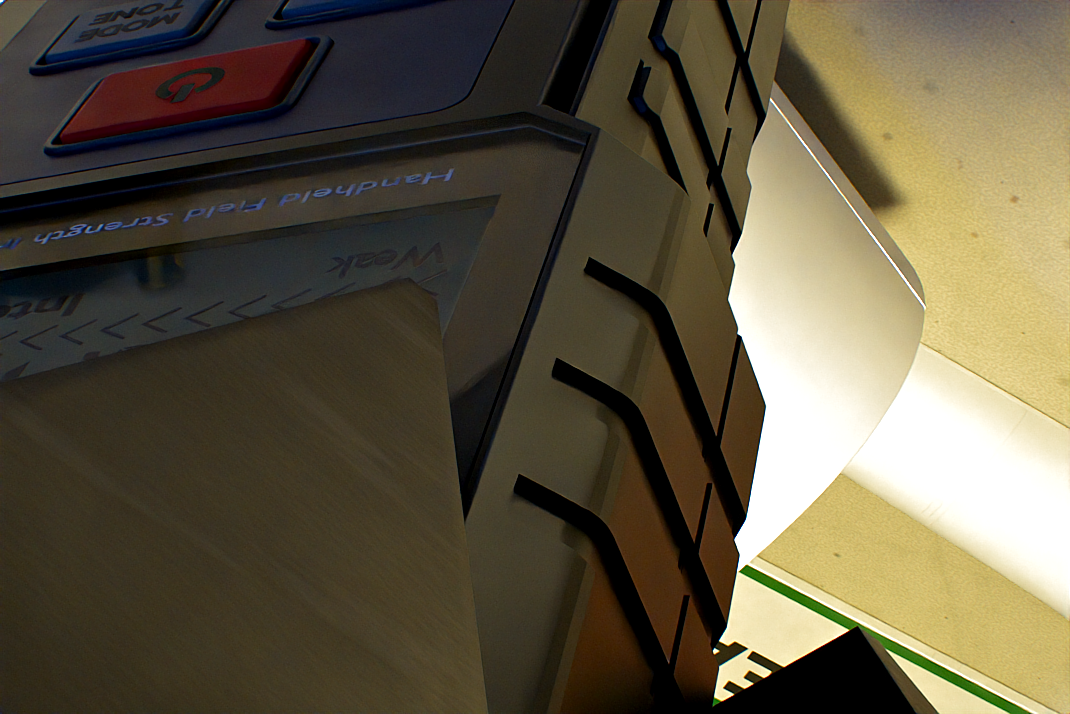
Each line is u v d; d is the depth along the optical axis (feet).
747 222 1.109
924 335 1.502
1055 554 1.468
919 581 1.689
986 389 1.495
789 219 1.139
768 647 1.708
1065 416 1.489
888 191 1.426
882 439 1.486
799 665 0.324
